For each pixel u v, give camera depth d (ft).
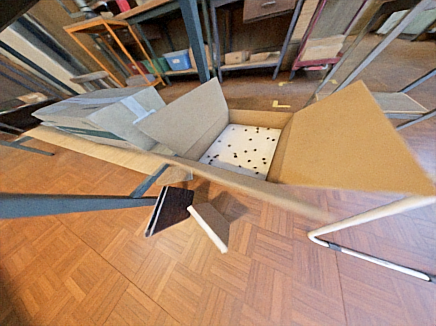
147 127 0.656
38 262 1.247
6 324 0.961
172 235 1.243
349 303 0.798
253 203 1.354
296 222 1.165
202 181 1.669
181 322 0.843
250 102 3.310
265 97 3.402
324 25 3.693
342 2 3.234
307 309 0.805
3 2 1.239
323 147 0.612
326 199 1.272
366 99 0.625
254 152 1.244
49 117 0.988
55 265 1.205
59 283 1.098
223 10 3.929
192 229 1.256
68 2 4.969
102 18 3.197
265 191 0.324
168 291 0.960
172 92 5.245
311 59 3.384
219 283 0.950
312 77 4.007
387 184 0.342
